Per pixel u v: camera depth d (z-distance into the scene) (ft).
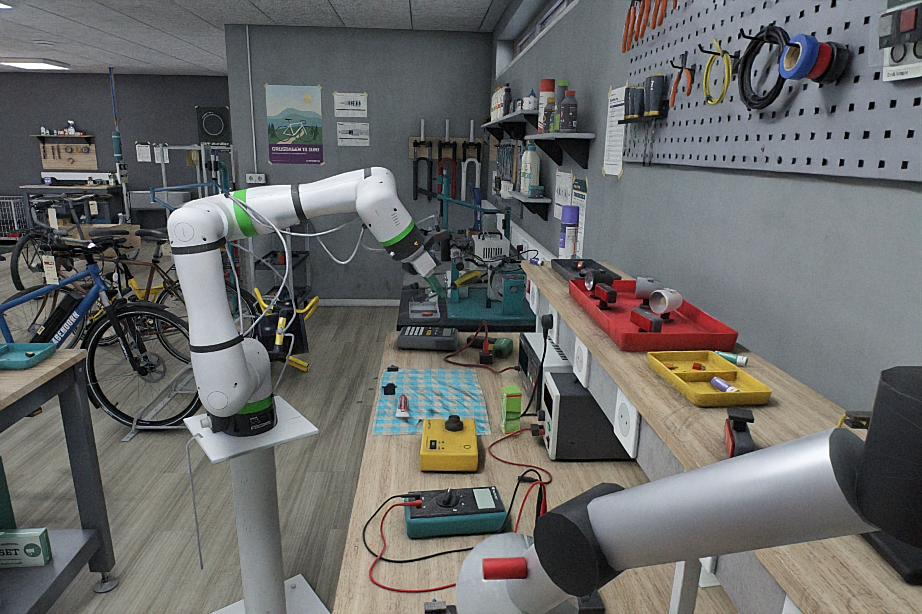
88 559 6.313
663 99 4.753
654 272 5.084
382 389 5.298
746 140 3.626
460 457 3.916
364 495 3.682
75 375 6.037
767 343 3.398
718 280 3.973
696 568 2.516
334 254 18.703
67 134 29.407
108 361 13.823
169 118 29.901
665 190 4.856
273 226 4.756
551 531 1.279
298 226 16.577
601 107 6.618
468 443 4.045
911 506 0.741
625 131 5.388
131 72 28.613
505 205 13.964
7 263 24.597
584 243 7.307
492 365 5.961
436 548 3.207
